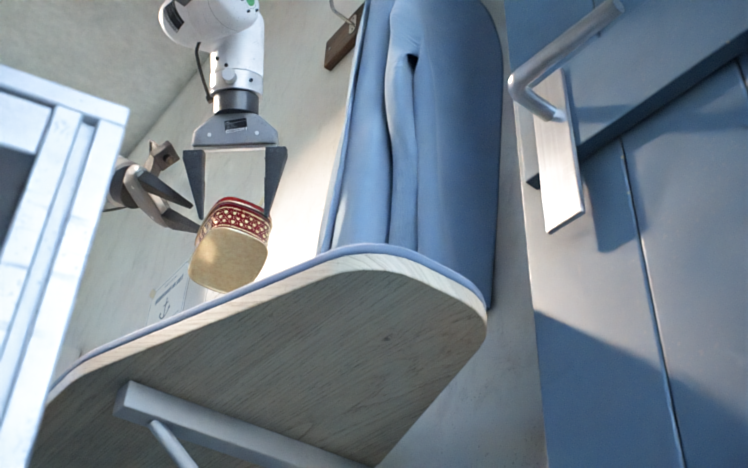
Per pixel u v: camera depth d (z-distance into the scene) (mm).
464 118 1277
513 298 1040
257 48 1306
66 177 488
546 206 786
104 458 1083
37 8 2592
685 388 617
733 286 623
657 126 752
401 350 879
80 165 496
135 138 2986
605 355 688
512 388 977
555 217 770
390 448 1042
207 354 895
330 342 872
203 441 975
